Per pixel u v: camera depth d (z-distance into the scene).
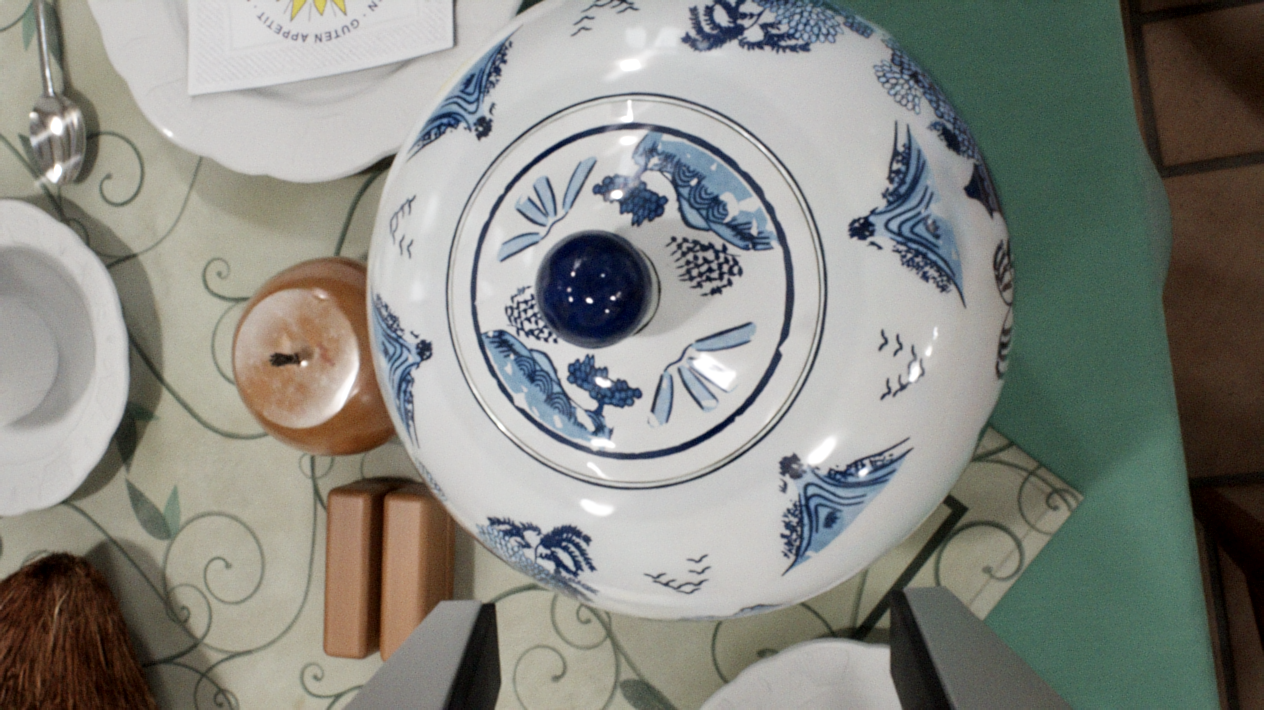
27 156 0.600
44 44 0.582
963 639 0.164
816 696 0.495
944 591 0.179
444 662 0.164
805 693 0.495
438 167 0.373
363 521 0.525
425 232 0.372
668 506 0.353
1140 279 0.476
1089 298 0.481
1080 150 0.481
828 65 0.352
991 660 0.158
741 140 0.343
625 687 0.529
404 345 0.379
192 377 0.579
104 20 0.564
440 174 0.372
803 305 0.339
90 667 0.529
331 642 0.530
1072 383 0.483
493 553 0.398
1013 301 0.374
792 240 0.339
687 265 0.334
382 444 0.515
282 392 0.493
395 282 0.381
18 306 0.571
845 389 0.342
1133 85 1.177
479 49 0.391
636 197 0.339
